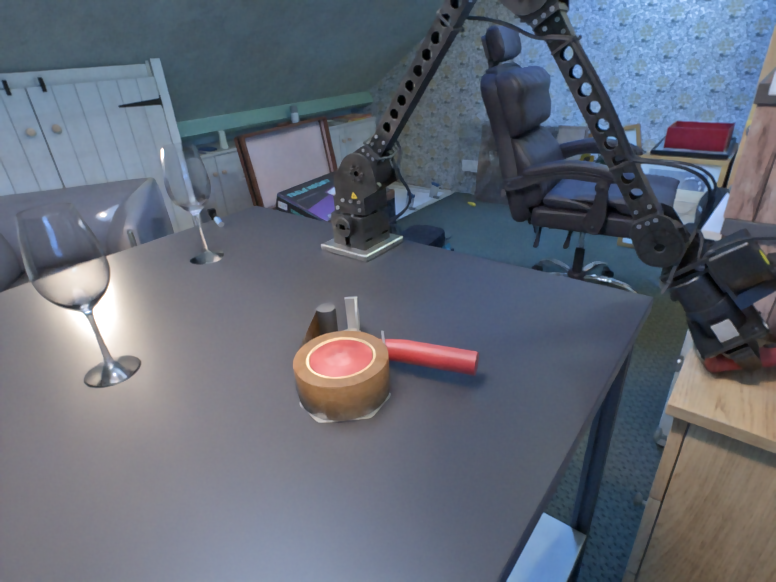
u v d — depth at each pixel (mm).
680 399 644
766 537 642
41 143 1933
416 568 369
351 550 385
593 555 1149
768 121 641
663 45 2694
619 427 1514
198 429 521
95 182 2126
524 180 1903
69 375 626
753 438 588
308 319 720
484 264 860
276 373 604
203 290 831
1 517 433
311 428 512
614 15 2783
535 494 422
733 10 2450
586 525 946
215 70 2561
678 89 2733
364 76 3756
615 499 1282
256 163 2641
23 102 1853
